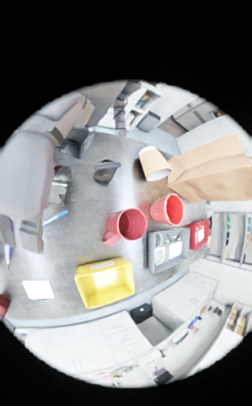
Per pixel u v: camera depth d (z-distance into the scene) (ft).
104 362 1.555
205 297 4.213
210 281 5.438
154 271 1.227
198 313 3.847
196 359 1.555
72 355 1.547
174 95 1.394
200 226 1.868
